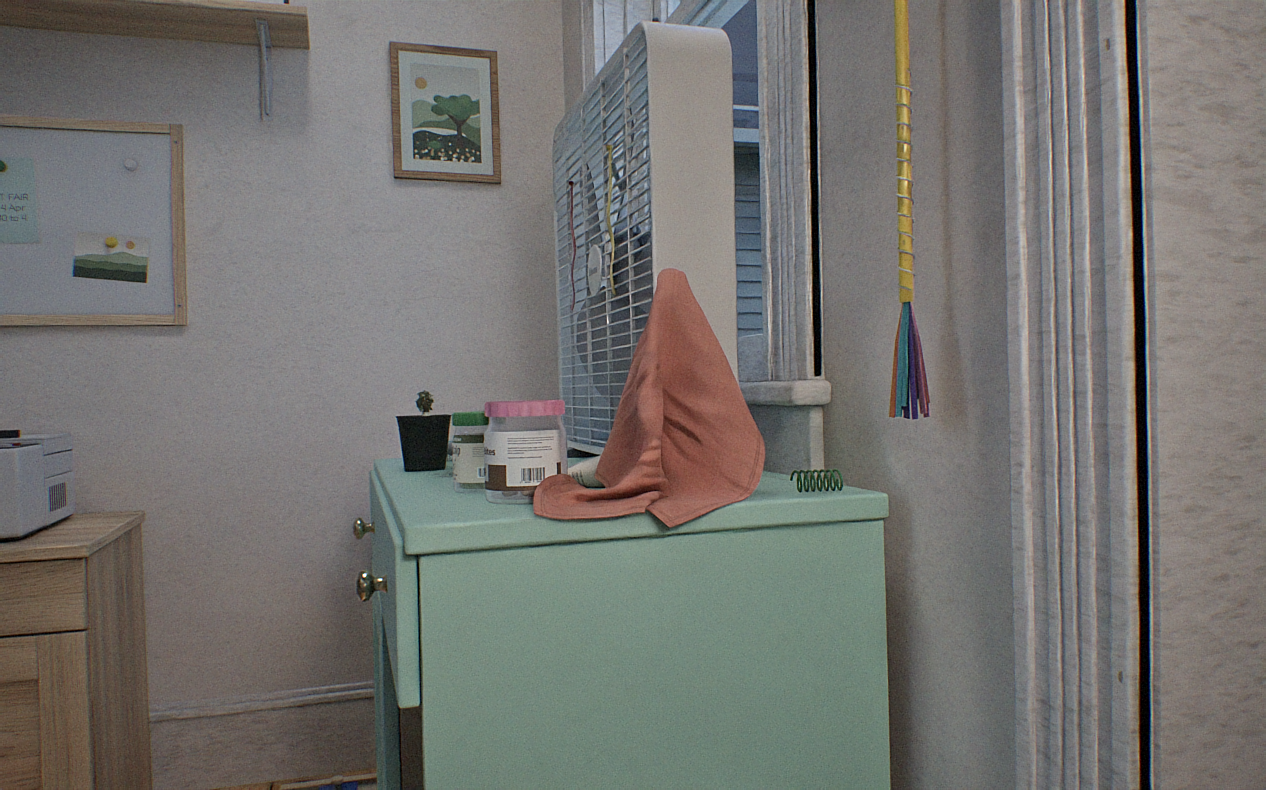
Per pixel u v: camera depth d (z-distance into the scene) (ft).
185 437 6.528
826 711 2.914
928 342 2.871
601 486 3.268
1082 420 2.198
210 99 6.582
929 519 2.890
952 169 2.743
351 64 6.880
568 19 7.176
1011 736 2.556
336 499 6.840
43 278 6.225
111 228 6.355
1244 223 2.156
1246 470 2.156
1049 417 2.301
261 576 6.681
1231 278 2.142
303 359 6.771
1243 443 2.153
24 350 6.217
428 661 2.534
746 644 2.830
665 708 2.747
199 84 6.559
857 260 3.252
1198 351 2.109
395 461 4.870
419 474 4.047
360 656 6.891
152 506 6.461
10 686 4.848
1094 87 2.151
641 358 3.017
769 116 3.770
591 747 2.677
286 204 6.738
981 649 2.670
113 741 5.371
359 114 6.897
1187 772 2.101
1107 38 2.083
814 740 2.901
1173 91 2.089
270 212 6.705
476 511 2.738
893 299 3.046
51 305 6.240
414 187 7.018
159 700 6.469
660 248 3.507
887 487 3.106
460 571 2.561
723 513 2.765
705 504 2.747
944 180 2.780
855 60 3.239
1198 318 2.110
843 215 3.336
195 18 6.150
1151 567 2.086
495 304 7.204
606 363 4.688
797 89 3.495
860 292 3.237
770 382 3.593
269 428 6.699
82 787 4.927
